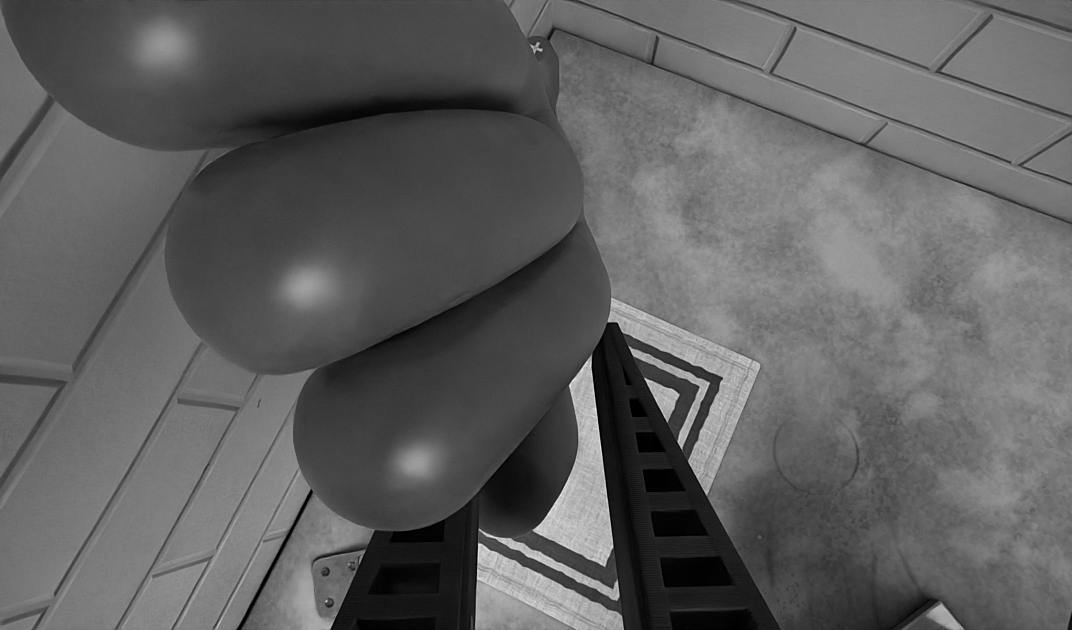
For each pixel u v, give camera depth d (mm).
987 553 559
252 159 62
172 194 286
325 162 63
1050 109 512
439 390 72
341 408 71
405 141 72
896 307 607
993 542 561
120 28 58
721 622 97
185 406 364
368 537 589
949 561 559
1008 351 594
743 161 646
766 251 625
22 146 216
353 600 95
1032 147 557
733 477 583
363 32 76
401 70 83
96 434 307
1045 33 455
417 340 77
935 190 629
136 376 315
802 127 650
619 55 678
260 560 568
